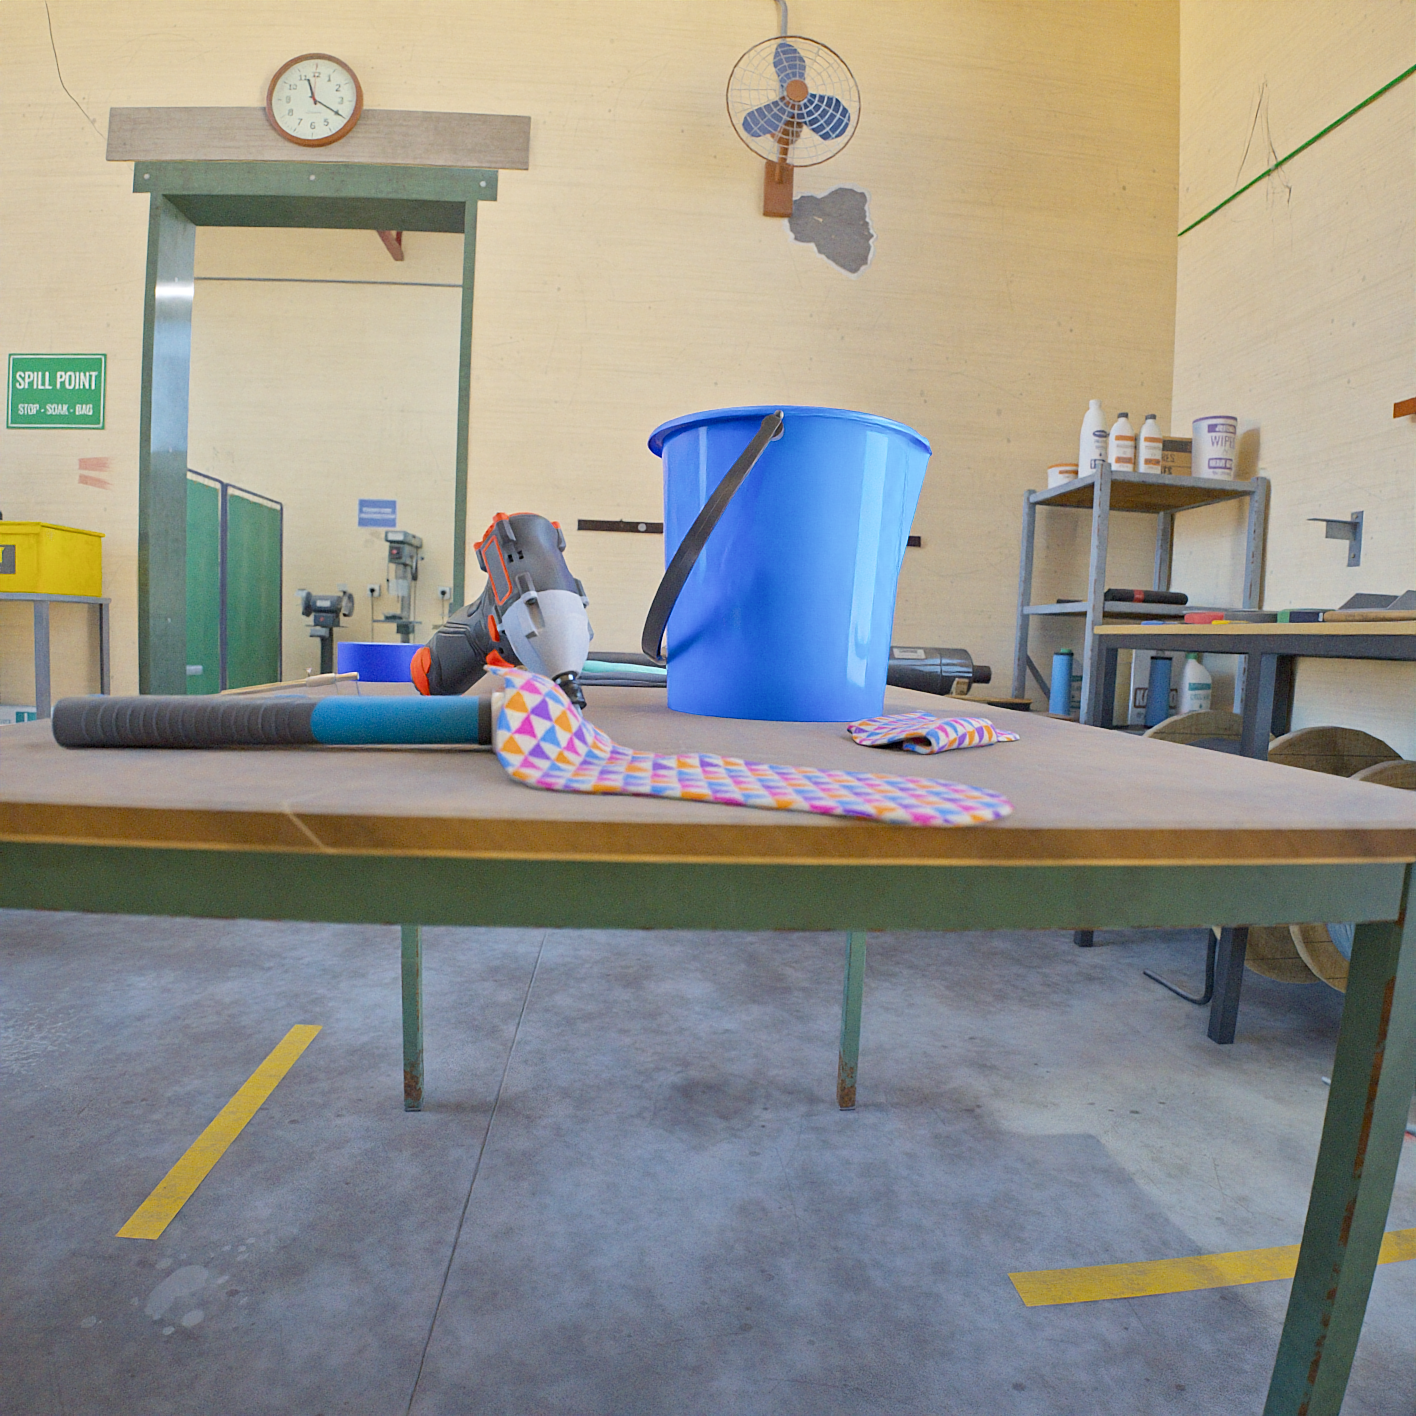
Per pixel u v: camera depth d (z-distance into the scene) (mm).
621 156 2660
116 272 2557
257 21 2522
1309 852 349
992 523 2867
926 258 2770
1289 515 2327
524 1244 1086
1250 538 2418
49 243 2528
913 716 665
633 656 2598
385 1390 838
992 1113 1451
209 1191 1137
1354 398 2087
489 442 2707
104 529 2625
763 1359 912
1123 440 2396
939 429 2824
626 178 2668
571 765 406
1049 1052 1683
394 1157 1258
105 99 2501
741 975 2048
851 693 732
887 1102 1484
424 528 6034
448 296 5905
